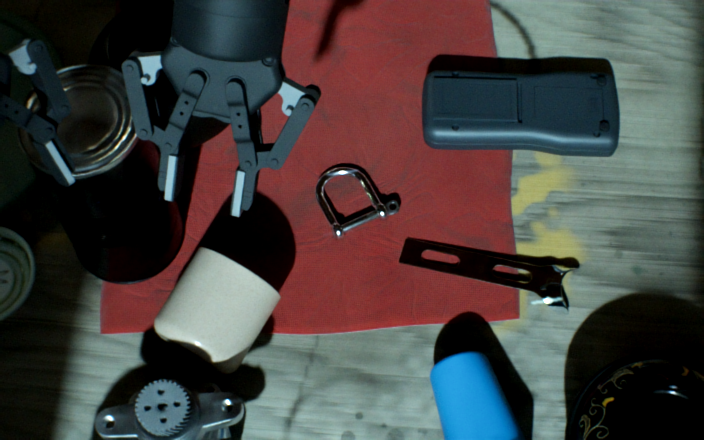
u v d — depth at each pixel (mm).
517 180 1221
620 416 1016
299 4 1315
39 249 1209
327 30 1300
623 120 1245
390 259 1190
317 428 1124
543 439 1112
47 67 923
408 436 1118
